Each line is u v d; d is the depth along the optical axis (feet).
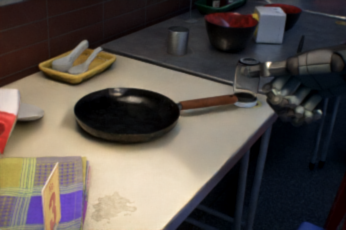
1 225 2.365
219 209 6.438
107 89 3.689
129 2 5.311
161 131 3.170
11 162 2.786
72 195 2.578
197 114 3.648
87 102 3.546
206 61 4.684
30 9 4.095
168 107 3.573
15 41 4.049
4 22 3.894
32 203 2.510
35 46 4.264
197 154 3.131
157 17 5.904
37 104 3.634
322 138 8.387
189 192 2.755
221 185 6.937
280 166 7.490
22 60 4.177
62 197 2.577
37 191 2.613
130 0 5.317
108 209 2.574
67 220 2.406
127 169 2.926
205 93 4.004
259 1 7.069
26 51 4.188
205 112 3.687
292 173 7.333
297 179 7.195
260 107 3.826
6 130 2.922
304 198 6.777
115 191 2.721
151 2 5.695
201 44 5.138
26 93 3.794
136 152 3.107
